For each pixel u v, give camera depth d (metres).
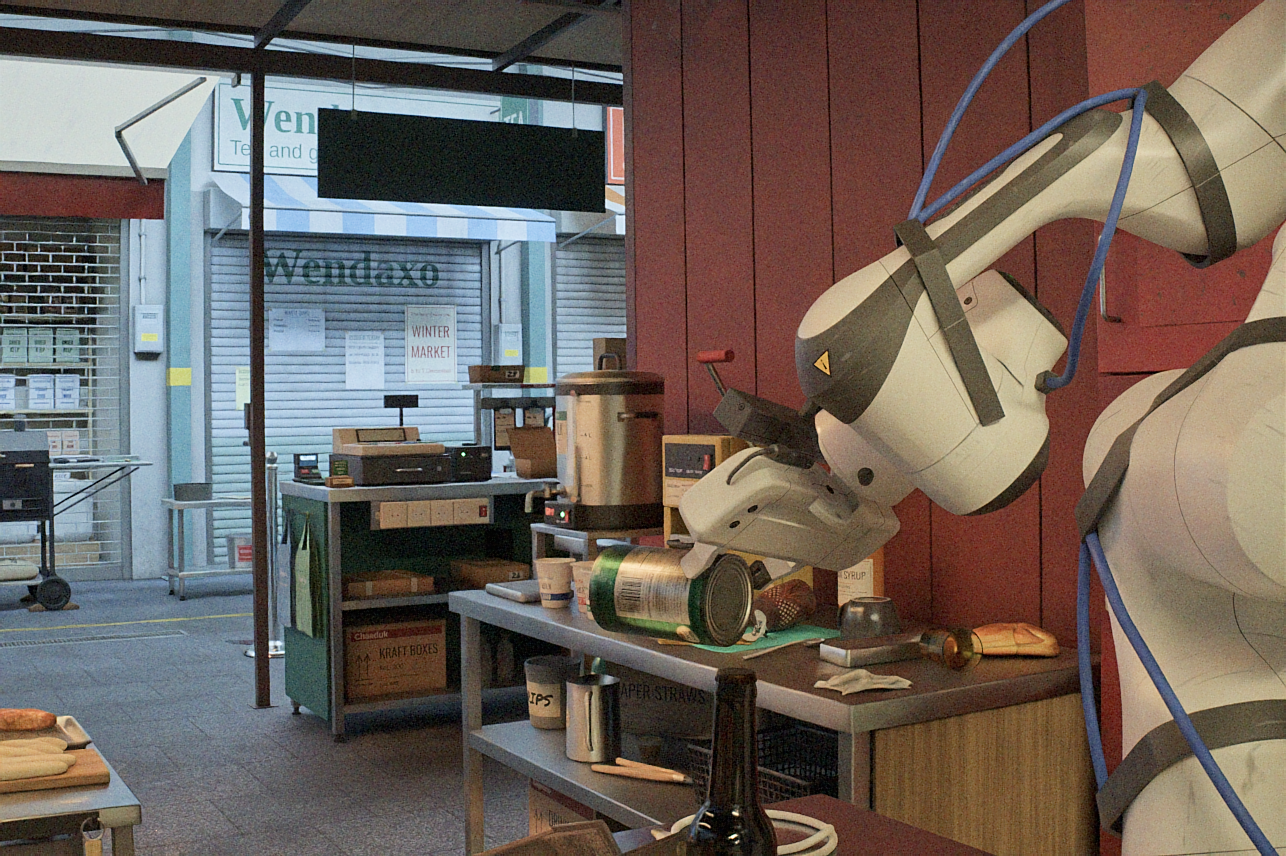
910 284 0.876
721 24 3.488
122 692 5.886
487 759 4.800
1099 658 2.364
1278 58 0.833
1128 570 0.727
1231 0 2.053
